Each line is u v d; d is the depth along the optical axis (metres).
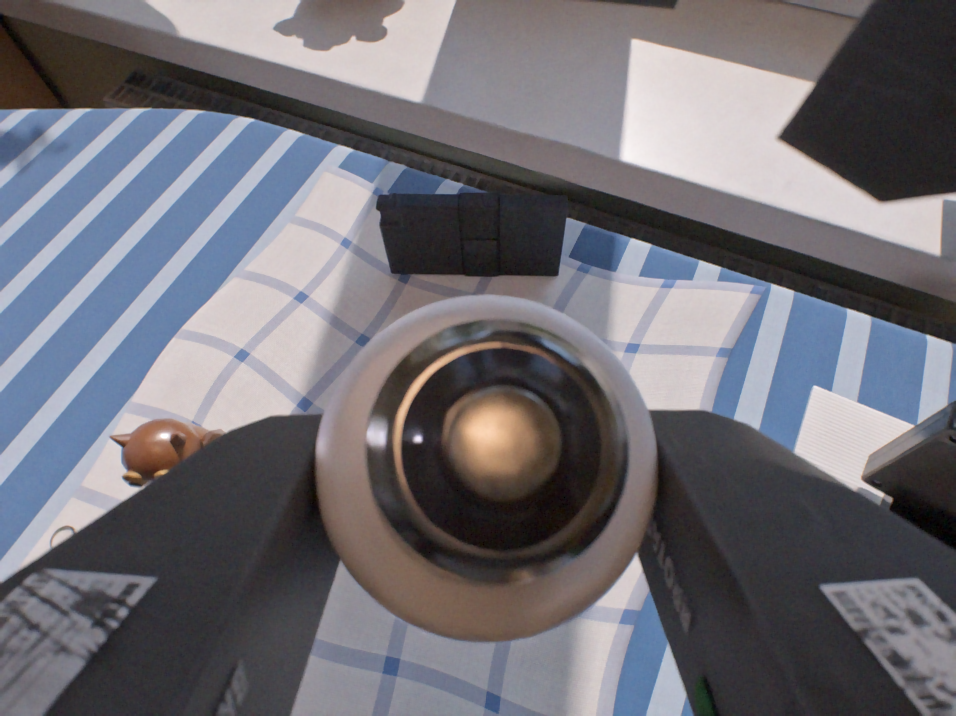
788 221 0.431
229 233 0.396
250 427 0.092
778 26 0.529
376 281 0.371
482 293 0.363
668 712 0.253
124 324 0.364
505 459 0.050
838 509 0.070
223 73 0.576
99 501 0.309
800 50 0.512
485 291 0.364
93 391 0.342
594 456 0.055
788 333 0.342
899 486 0.267
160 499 0.075
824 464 0.300
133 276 0.382
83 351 0.355
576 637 0.268
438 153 0.685
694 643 0.072
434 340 0.059
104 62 0.830
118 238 0.399
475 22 0.549
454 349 0.057
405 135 0.684
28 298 0.377
